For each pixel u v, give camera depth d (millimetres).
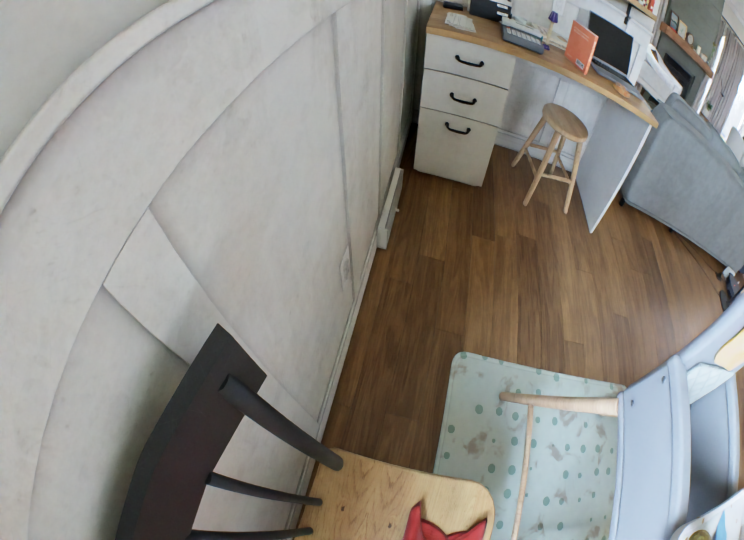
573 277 1249
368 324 1165
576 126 1190
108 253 143
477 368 1054
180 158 196
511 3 1081
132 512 124
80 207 114
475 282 1253
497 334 1123
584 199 1500
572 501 733
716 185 889
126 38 104
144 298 183
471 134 1280
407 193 1537
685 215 1203
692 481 248
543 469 824
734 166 780
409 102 1676
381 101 899
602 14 906
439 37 1006
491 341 1111
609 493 705
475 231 1401
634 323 1086
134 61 126
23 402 69
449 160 1429
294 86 365
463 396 1002
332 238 691
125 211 152
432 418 969
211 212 263
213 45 193
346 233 812
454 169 1457
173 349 223
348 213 763
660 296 1149
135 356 185
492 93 1099
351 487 487
